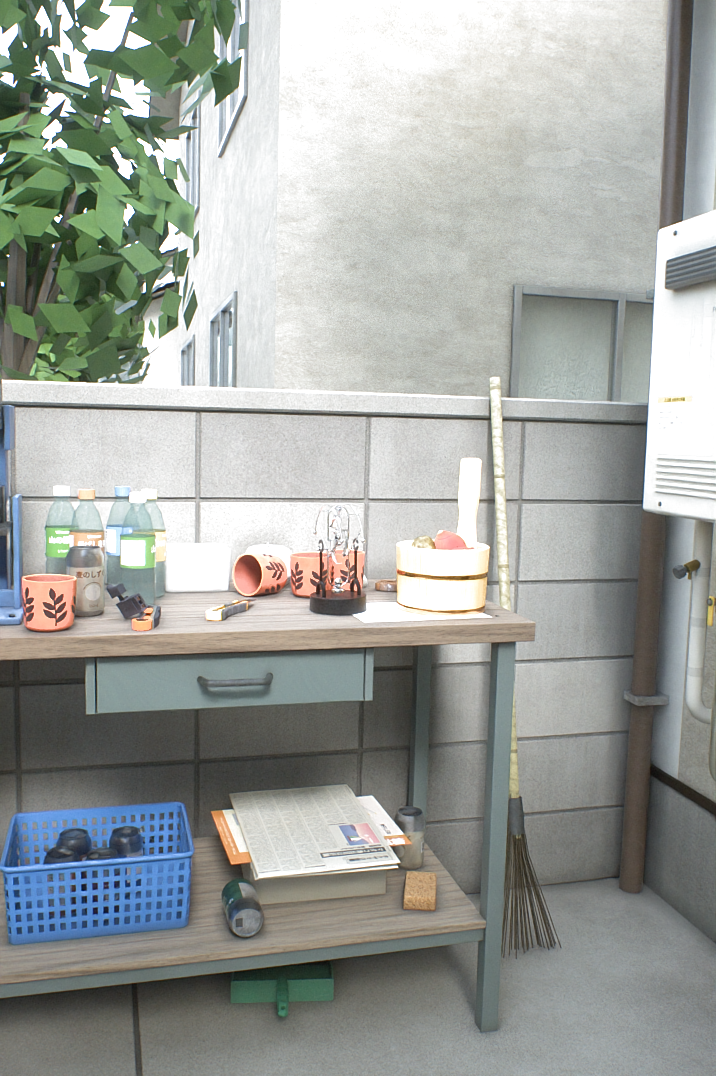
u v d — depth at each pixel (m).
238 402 2.075
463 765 2.329
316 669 1.650
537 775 2.386
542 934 2.193
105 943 1.679
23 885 1.649
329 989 1.913
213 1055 1.735
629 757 2.381
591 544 2.351
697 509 1.845
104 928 1.699
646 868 2.445
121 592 1.646
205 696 1.604
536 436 2.280
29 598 1.523
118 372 7.234
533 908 2.105
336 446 2.155
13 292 3.492
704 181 2.200
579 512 2.333
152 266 3.264
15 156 3.240
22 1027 1.798
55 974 1.590
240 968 1.683
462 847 2.354
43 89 3.723
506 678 1.746
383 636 1.654
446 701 2.298
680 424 1.897
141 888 1.705
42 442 1.989
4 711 2.031
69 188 3.620
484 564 1.780
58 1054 1.723
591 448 2.322
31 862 1.879
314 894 1.858
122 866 1.690
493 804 1.769
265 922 1.768
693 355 1.854
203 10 3.687
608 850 2.467
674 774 2.334
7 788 2.051
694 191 2.239
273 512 2.134
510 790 2.118
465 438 2.233
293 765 2.215
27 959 1.619
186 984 1.958
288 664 1.635
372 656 1.678
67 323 3.170
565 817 2.422
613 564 2.374
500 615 1.785
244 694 1.621
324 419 2.141
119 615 1.694
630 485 2.361
